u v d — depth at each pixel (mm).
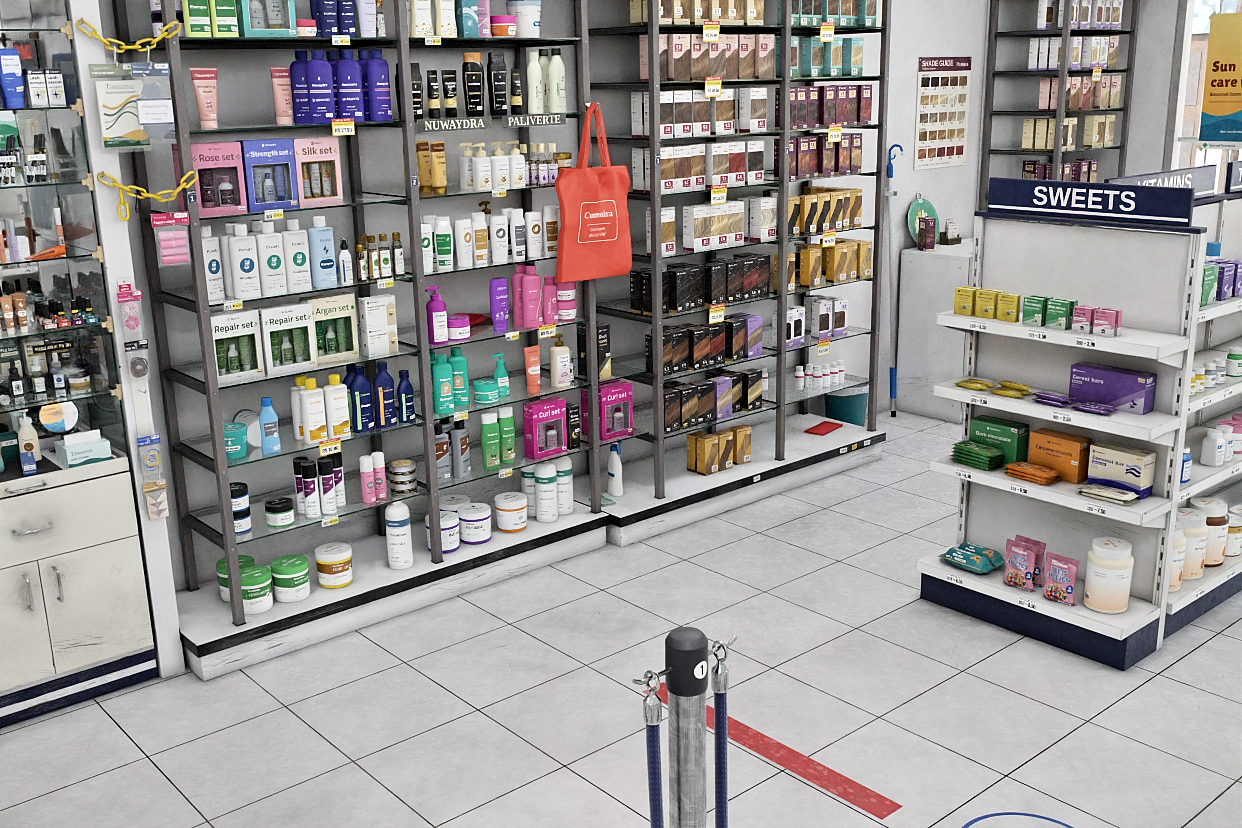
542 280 4864
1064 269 3812
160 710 3589
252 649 3842
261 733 3449
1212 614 4052
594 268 4451
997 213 3931
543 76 4338
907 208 6341
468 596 4329
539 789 3147
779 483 5294
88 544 3545
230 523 3747
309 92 3728
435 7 4320
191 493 4076
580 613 4171
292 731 3456
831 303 5430
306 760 3307
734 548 4708
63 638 3550
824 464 5475
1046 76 6925
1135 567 3825
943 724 3413
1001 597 3927
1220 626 3965
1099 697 3539
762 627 4034
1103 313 3559
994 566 4064
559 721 3476
